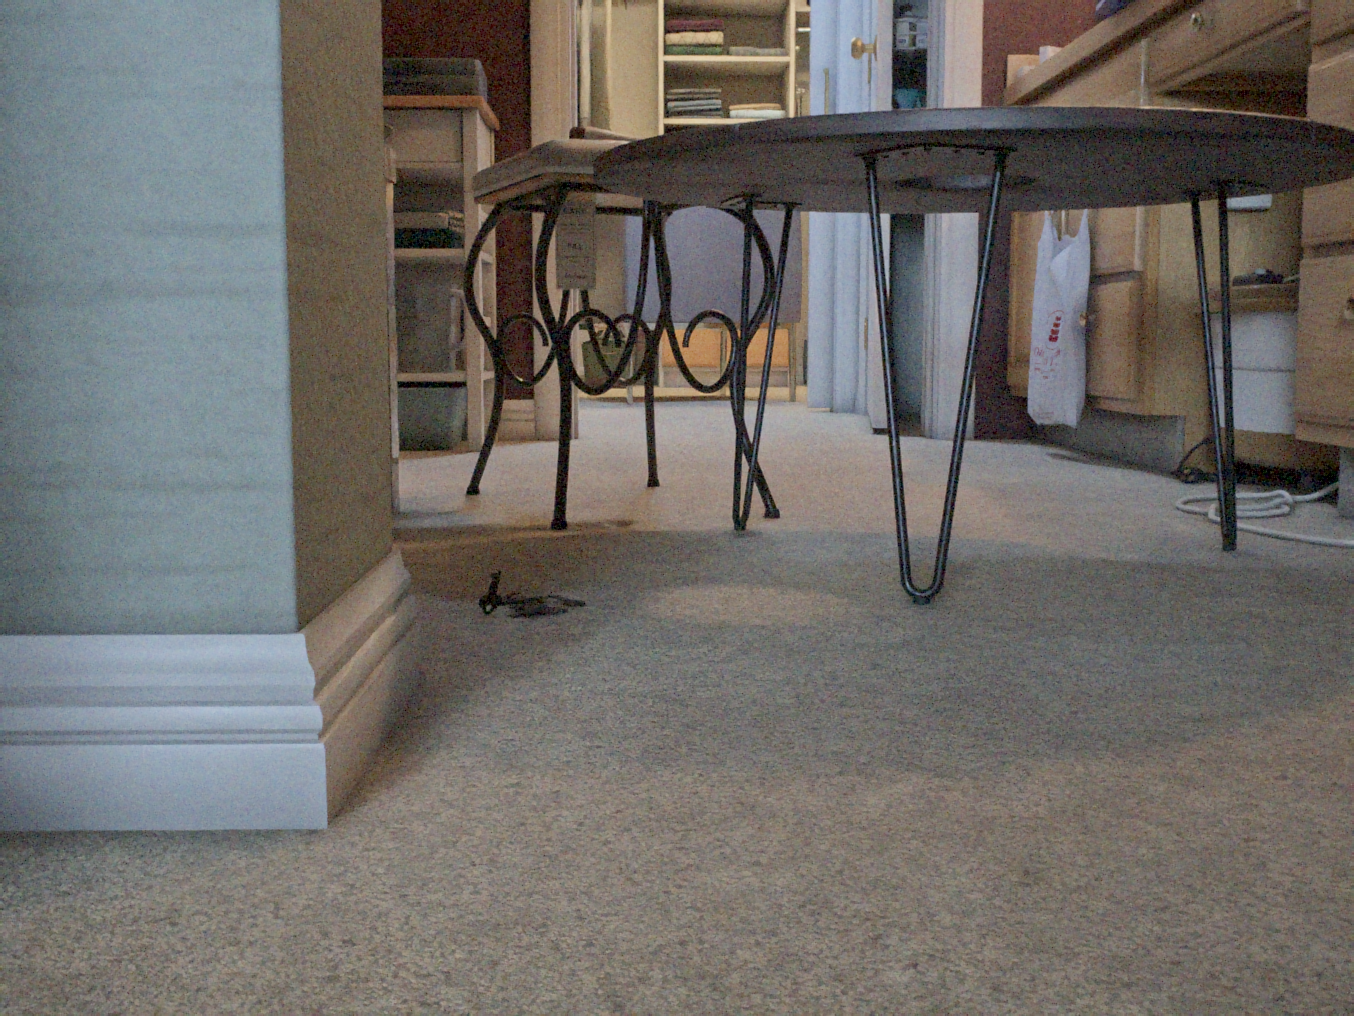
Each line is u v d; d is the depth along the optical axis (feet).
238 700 2.333
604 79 23.744
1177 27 7.590
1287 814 2.403
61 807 2.322
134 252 2.278
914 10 14.868
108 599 2.337
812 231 15.224
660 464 9.067
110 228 2.273
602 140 6.472
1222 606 4.267
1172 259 8.232
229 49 2.248
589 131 6.490
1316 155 4.345
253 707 2.322
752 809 2.434
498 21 10.893
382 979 1.787
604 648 3.698
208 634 2.338
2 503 2.316
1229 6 6.916
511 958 1.849
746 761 2.711
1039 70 10.024
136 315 2.289
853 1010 1.705
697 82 23.789
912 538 5.721
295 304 2.343
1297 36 7.033
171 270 2.283
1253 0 6.643
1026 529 5.987
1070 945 1.886
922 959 1.845
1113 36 8.451
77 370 2.296
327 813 2.341
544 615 4.138
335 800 2.402
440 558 5.207
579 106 23.780
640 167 4.674
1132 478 8.155
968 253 11.133
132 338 2.293
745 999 1.734
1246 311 7.280
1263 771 2.642
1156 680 3.347
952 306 11.183
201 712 2.318
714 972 1.808
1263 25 6.572
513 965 1.828
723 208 6.513
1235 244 8.232
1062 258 9.269
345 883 2.103
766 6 22.948
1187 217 8.208
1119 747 2.799
